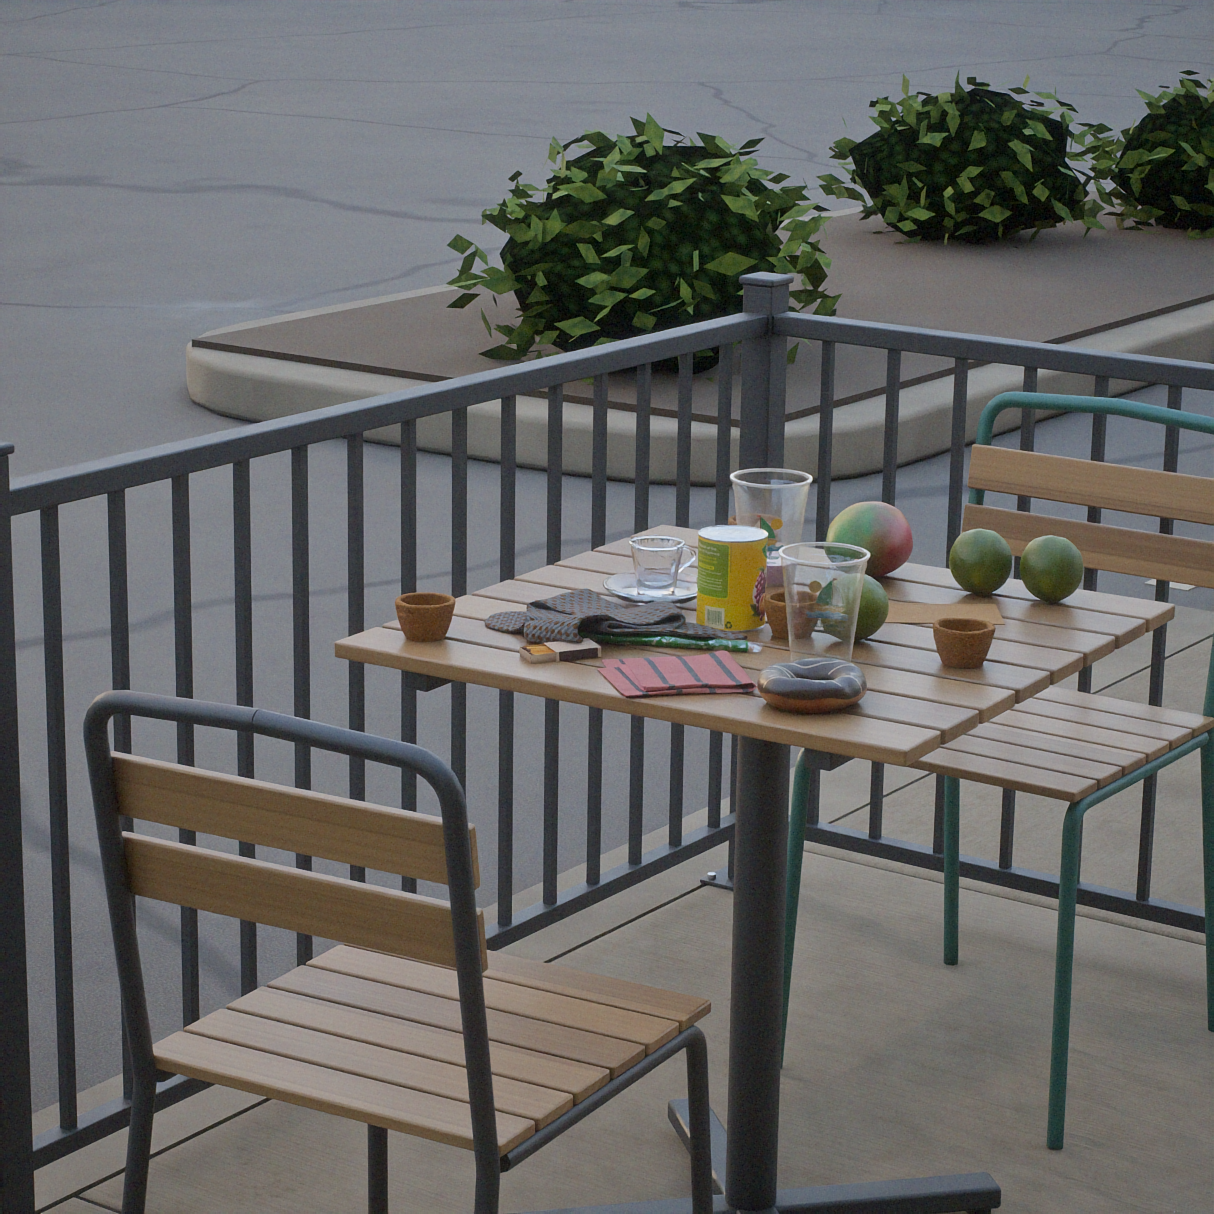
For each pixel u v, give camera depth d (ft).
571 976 10.213
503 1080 9.376
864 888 15.508
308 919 8.992
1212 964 13.641
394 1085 9.331
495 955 10.387
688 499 14.501
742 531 11.054
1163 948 14.758
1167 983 14.319
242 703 12.100
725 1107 12.882
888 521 11.670
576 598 11.262
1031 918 15.127
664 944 14.705
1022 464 13.651
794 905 13.097
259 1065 9.458
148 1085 9.519
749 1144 11.561
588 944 14.692
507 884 13.782
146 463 11.342
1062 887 12.320
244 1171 12.211
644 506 14.202
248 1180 12.132
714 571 10.950
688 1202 11.695
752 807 11.227
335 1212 11.870
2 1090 11.226
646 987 10.128
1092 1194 12.129
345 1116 9.194
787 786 11.254
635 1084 13.098
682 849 14.914
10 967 11.157
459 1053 9.572
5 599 10.837
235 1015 9.842
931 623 11.150
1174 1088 13.146
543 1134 9.159
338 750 8.575
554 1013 9.899
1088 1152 12.507
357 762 12.743
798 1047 13.515
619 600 11.403
